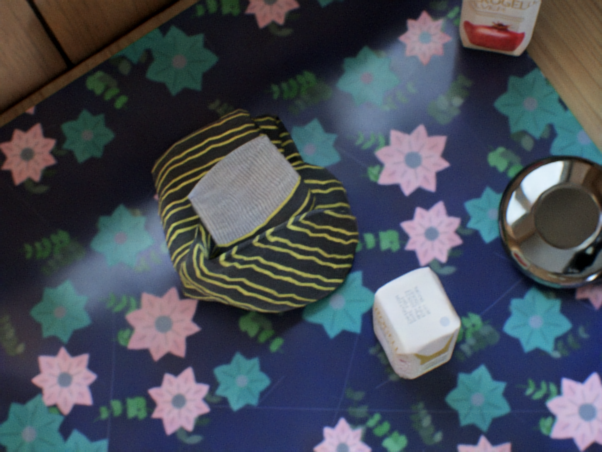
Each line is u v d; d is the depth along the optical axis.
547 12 0.934
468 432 0.872
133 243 0.913
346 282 0.899
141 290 0.906
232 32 0.943
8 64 0.897
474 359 0.882
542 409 0.872
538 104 0.918
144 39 0.946
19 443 0.887
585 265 0.869
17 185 0.927
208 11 0.948
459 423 0.873
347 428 0.877
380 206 0.909
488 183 0.908
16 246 0.918
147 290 0.905
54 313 0.906
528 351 0.881
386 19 0.938
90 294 0.907
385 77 0.929
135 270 0.909
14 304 0.909
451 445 0.871
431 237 0.902
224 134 0.892
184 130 0.929
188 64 0.940
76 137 0.933
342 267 0.886
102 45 0.954
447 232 0.902
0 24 0.847
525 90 0.921
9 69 0.904
